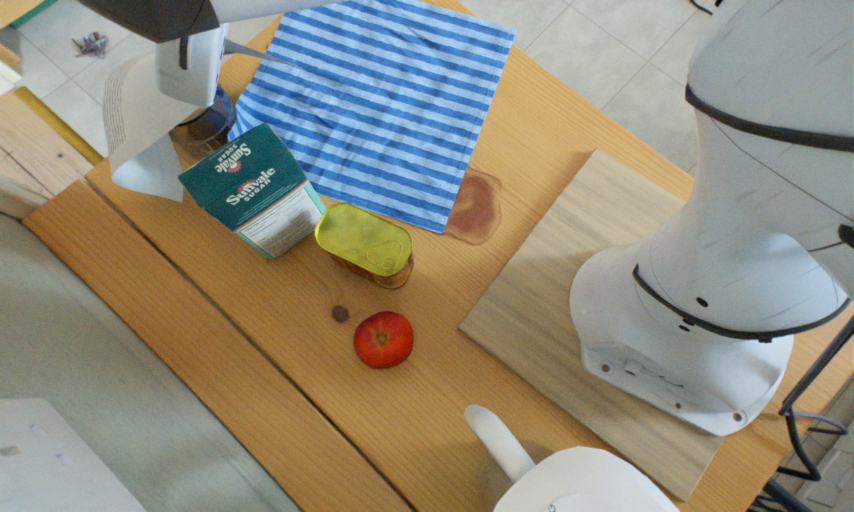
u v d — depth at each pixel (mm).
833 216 217
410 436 529
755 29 219
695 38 1511
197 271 578
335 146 614
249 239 501
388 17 660
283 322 562
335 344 555
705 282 319
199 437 476
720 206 272
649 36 1516
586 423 518
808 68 206
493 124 621
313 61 645
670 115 1451
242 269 578
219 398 542
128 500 273
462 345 553
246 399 541
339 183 602
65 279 552
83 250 586
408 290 569
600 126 618
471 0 1559
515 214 591
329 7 664
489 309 549
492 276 572
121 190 604
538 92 631
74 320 485
